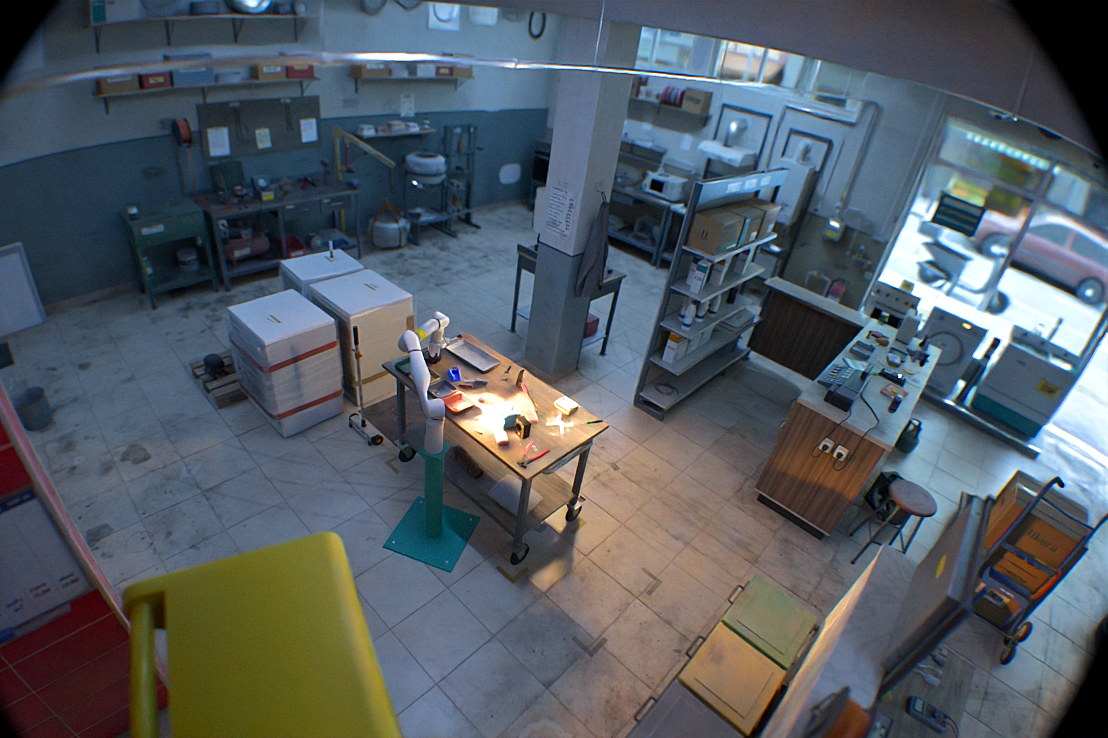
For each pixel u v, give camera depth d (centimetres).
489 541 340.9
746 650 228.3
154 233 480.2
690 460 428.6
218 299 544.1
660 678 280.4
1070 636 315.8
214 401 415.4
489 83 750.5
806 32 247.5
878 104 546.8
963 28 199.7
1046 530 285.5
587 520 364.9
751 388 527.9
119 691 207.5
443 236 756.2
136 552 297.5
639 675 280.7
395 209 688.5
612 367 528.0
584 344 510.0
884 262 618.3
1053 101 184.5
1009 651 293.8
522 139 850.6
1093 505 439.6
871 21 225.6
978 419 520.7
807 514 371.9
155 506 326.3
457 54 661.7
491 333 553.0
